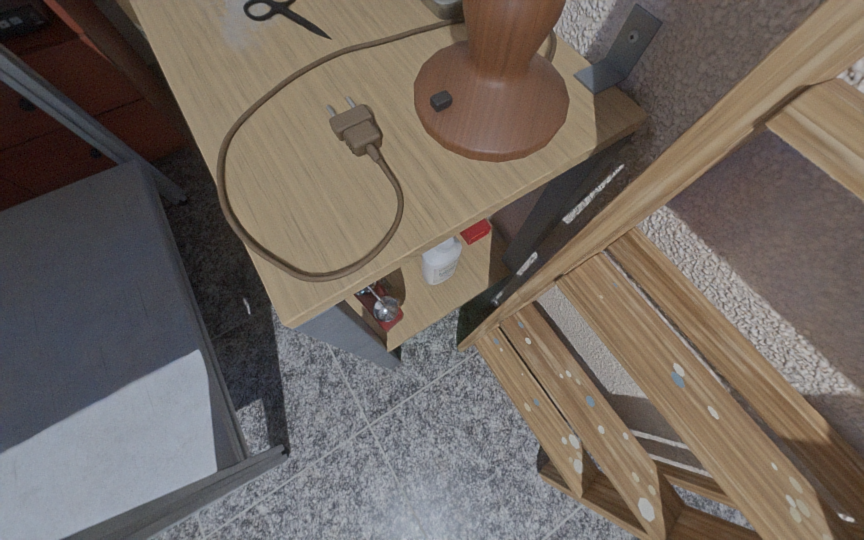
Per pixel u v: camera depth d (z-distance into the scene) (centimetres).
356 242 23.2
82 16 83.7
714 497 45.1
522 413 66.5
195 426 65.0
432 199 24.6
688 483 48.9
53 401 66.2
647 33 26.3
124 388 67.4
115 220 81.8
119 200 84.0
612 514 52.3
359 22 32.1
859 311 24.0
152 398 66.8
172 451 63.3
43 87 67.7
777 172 24.0
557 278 33.8
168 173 115.0
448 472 82.9
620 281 34.4
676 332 40.5
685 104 26.9
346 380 90.6
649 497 44.2
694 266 33.7
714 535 38.8
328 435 85.4
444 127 25.3
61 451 63.0
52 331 71.4
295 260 22.6
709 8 22.6
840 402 28.3
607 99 28.9
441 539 77.7
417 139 26.8
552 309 66.4
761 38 21.2
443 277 58.6
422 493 81.1
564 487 67.9
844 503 29.4
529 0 18.2
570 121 27.8
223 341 93.9
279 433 85.4
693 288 32.8
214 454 63.3
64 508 59.6
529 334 52.2
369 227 23.6
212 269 102.0
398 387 90.2
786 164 23.3
